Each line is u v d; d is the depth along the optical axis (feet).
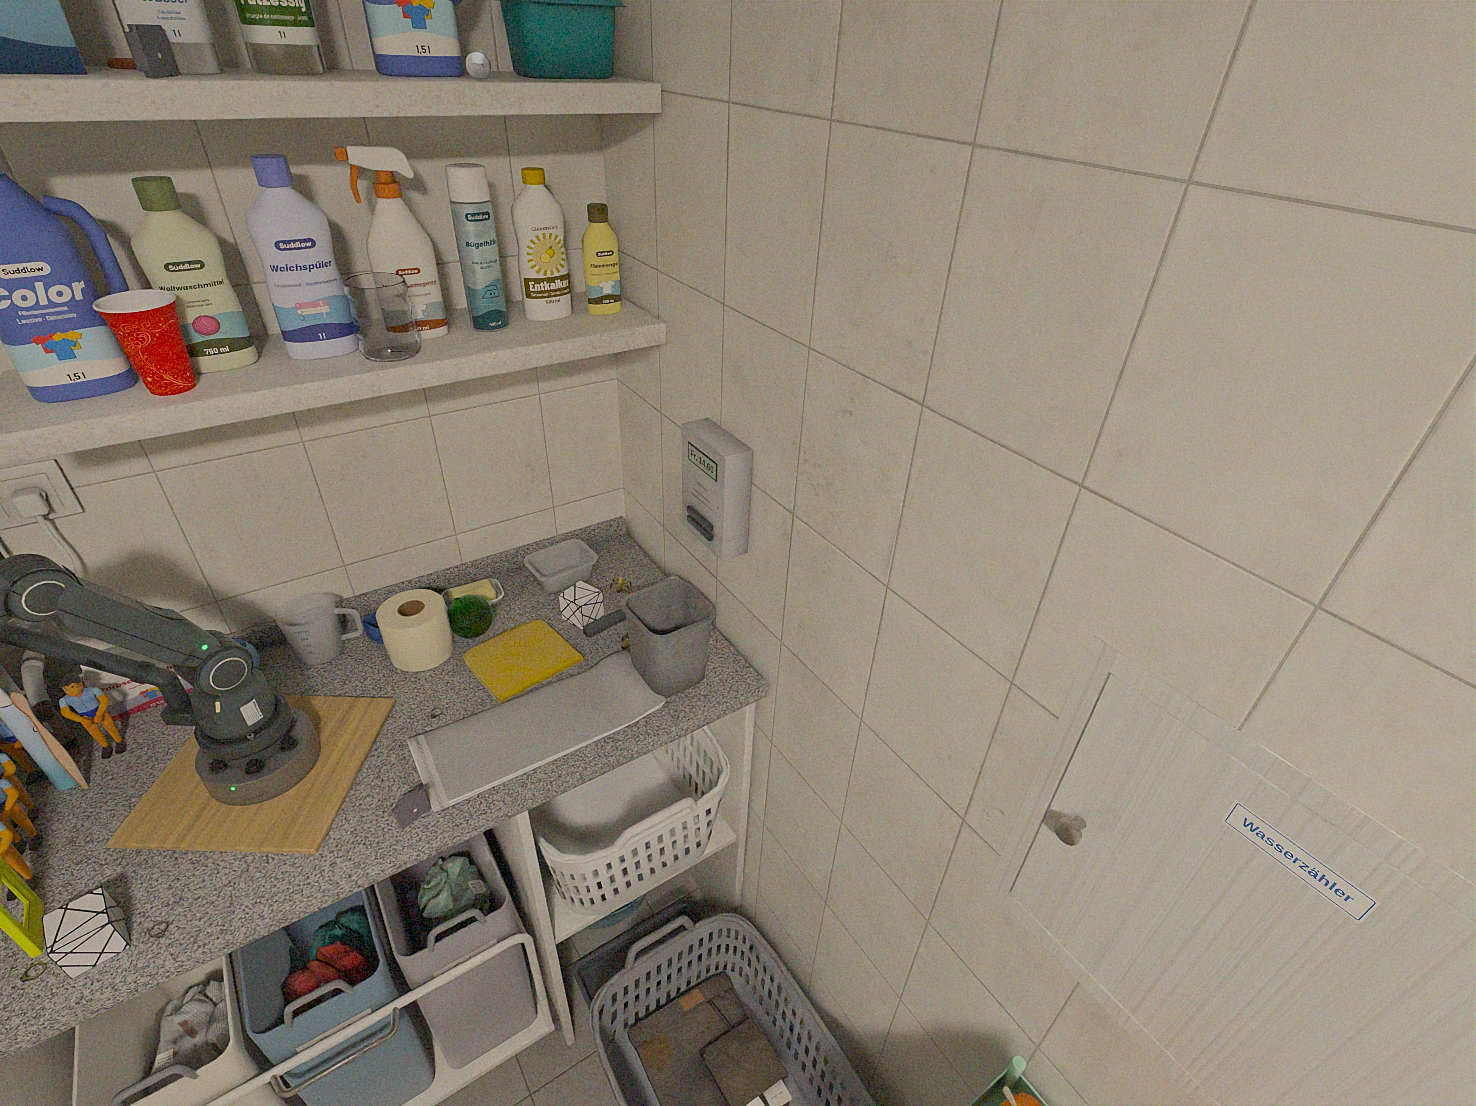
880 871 3.866
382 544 4.480
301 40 2.780
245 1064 3.744
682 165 3.451
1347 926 1.927
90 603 2.633
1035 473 2.325
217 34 2.990
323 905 3.162
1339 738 1.814
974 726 2.917
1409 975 1.836
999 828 2.974
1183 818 2.242
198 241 2.937
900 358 2.660
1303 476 1.711
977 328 2.344
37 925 2.914
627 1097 5.046
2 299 2.649
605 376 4.756
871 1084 4.770
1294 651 1.841
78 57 2.456
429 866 5.678
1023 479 2.370
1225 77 1.609
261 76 2.726
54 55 2.423
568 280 3.881
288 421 3.850
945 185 2.286
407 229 3.333
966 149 2.188
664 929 5.058
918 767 3.311
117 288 2.895
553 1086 5.095
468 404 4.343
